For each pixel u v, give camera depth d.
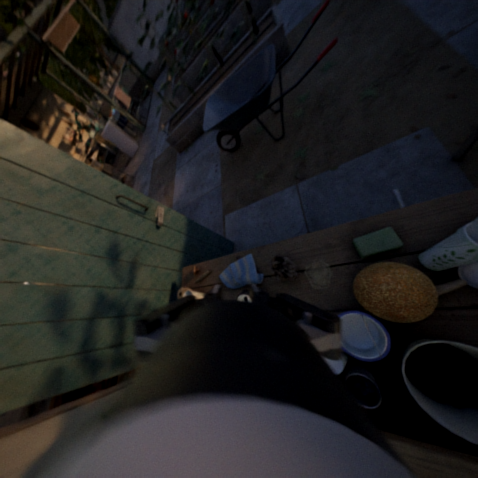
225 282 0.780
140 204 0.922
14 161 0.596
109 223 0.832
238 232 1.846
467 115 1.014
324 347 0.092
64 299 0.677
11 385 0.556
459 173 0.969
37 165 0.642
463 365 0.343
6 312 0.558
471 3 1.149
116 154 6.816
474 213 0.402
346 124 1.447
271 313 0.058
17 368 0.569
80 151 6.164
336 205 1.319
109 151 6.660
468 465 0.214
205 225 2.220
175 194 2.945
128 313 0.874
